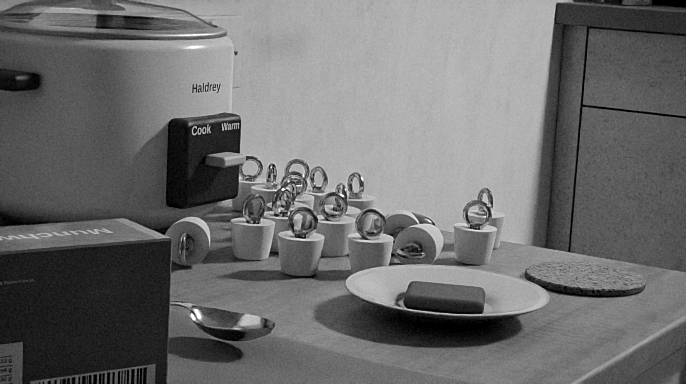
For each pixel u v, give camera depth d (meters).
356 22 1.954
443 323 0.957
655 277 1.148
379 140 2.054
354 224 1.164
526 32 2.433
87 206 1.147
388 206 2.104
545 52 2.513
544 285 1.088
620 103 2.522
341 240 1.154
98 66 1.127
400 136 2.106
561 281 1.089
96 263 0.695
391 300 0.988
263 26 1.767
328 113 1.925
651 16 2.431
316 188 1.286
